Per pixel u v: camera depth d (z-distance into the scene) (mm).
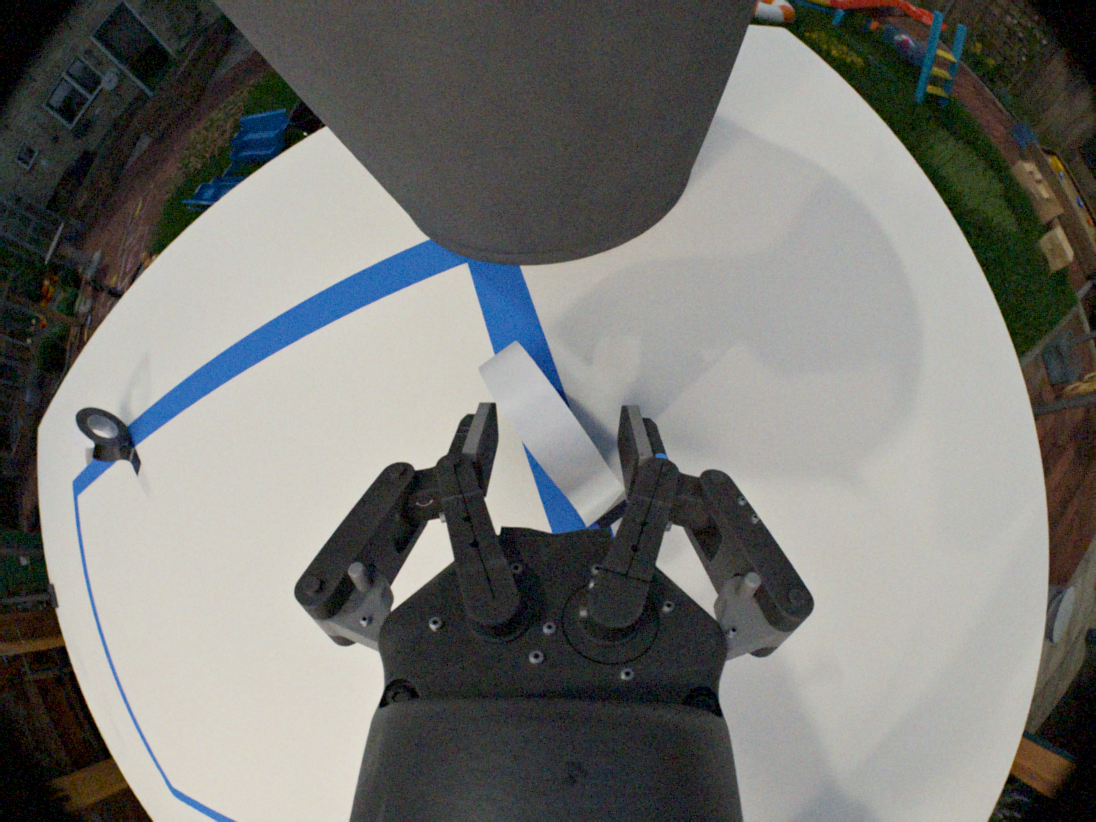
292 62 84
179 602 244
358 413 249
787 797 166
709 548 117
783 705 186
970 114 1075
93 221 2182
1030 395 883
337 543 93
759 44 280
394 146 136
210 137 1641
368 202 281
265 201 304
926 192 231
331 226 282
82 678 250
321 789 201
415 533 123
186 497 259
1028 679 125
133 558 260
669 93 120
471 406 241
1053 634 448
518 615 75
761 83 267
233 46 2373
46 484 329
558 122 123
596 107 118
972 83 1200
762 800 169
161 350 294
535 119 120
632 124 133
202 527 252
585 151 143
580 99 113
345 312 263
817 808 157
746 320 231
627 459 144
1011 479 181
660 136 148
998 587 166
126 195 1986
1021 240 979
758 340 228
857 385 216
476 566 84
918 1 1193
